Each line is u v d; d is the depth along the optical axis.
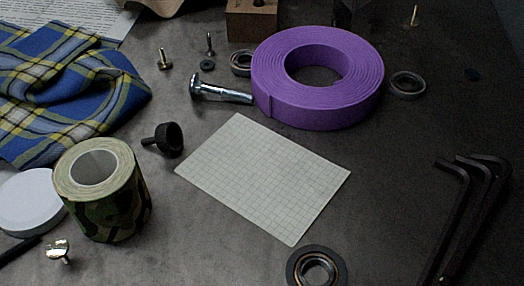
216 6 0.481
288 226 0.300
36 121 0.368
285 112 0.353
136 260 0.287
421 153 0.341
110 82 0.388
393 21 0.457
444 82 0.394
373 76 0.363
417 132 0.355
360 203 0.312
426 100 0.379
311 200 0.314
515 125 0.358
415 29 0.447
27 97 0.372
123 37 0.446
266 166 0.334
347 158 0.339
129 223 0.289
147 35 0.448
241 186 0.323
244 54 0.411
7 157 0.318
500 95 0.381
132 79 0.373
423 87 0.381
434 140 0.349
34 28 0.459
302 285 0.270
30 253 0.291
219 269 0.282
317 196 0.316
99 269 0.283
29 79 0.376
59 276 0.281
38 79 0.379
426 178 0.325
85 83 0.375
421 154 0.340
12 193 0.307
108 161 0.292
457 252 0.264
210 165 0.336
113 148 0.284
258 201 0.314
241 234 0.298
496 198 0.290
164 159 0.342
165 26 0.458
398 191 0.318
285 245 0.292
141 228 0.302
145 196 0.297
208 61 0.414
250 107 0.377
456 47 0.426
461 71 0.403
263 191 0.320
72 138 0.339
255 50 0.389
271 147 0.346
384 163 0.335
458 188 0.319
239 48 0.431
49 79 0.399
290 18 0.463
